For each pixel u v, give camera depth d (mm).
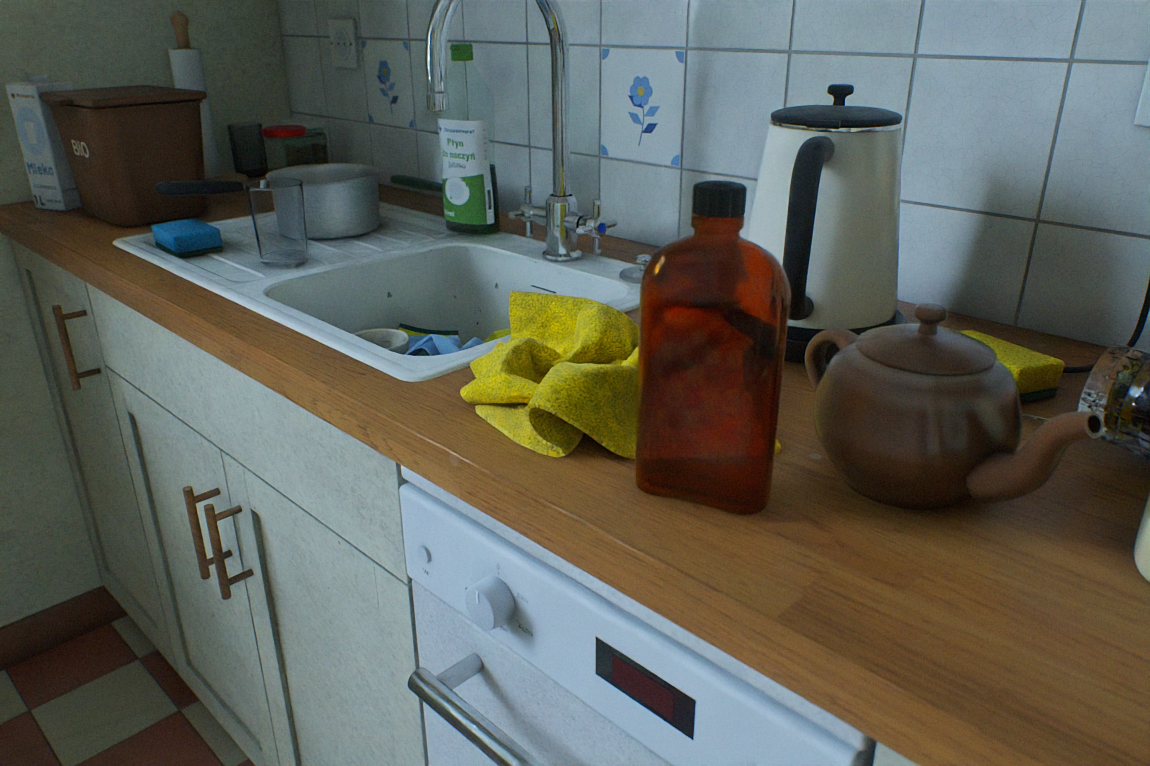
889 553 540
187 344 1061
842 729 491
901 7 907
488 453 665
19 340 1616
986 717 415
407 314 1224
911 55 915
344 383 791
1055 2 808
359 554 883
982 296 933
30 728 1611
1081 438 485
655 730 605
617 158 1243
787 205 800
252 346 880
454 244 1247
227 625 1311
